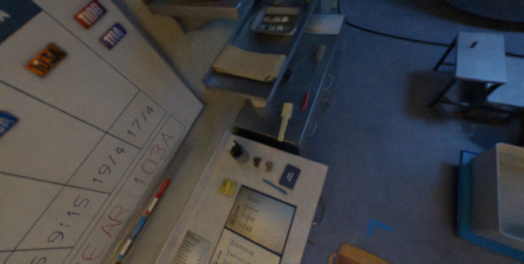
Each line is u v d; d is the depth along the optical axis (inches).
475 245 53.13
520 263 49.63
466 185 54.81
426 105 74.07
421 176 63.68
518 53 74.88
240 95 33.55
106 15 19.84
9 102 15.66
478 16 86.96
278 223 36.01
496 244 47.95
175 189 36.37
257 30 37.74
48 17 16.36
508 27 80.96
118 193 25.85
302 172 39.71
